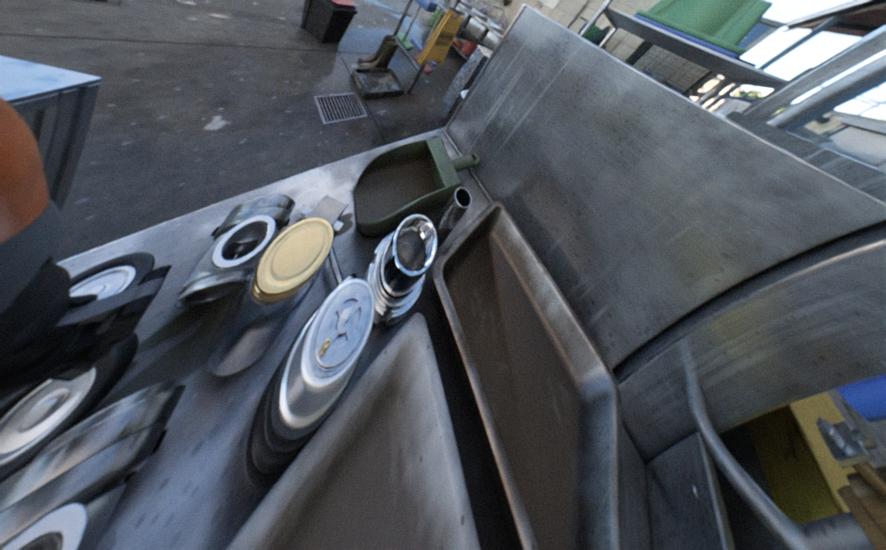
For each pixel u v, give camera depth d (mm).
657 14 1227
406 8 2477
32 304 204
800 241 407
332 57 2248
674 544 421
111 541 287
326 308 324
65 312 224
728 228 442
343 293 337
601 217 547
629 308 517
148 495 299
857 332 382
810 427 470
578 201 576
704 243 457
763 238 424
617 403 469
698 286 462
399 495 335
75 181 1051
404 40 2591
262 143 1359
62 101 615
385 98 2119
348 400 318
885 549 339
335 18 2263
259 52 1893
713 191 451
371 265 432
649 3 2677
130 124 1234
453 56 3872
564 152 601
